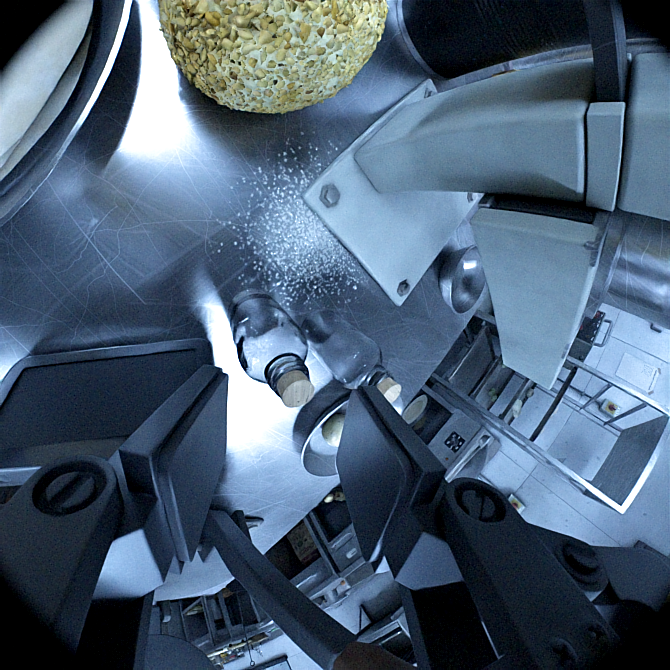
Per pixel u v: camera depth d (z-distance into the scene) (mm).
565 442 1192
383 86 143
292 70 69
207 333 160
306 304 195
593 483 620
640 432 645
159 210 112
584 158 53
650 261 59
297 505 333
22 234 68
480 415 1510
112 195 93
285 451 259
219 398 52
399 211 194
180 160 106
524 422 1446
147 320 132
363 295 223
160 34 63
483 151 82
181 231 124
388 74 139
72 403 82
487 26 85
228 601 1710
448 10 88
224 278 151
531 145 64
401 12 109
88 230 92
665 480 637
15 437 53
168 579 170
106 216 95
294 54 63
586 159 53
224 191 128
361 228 182
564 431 1229
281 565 1417
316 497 351
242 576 114
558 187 69
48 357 93
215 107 101
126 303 120
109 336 120
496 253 108
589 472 997
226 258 147
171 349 137
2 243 61
